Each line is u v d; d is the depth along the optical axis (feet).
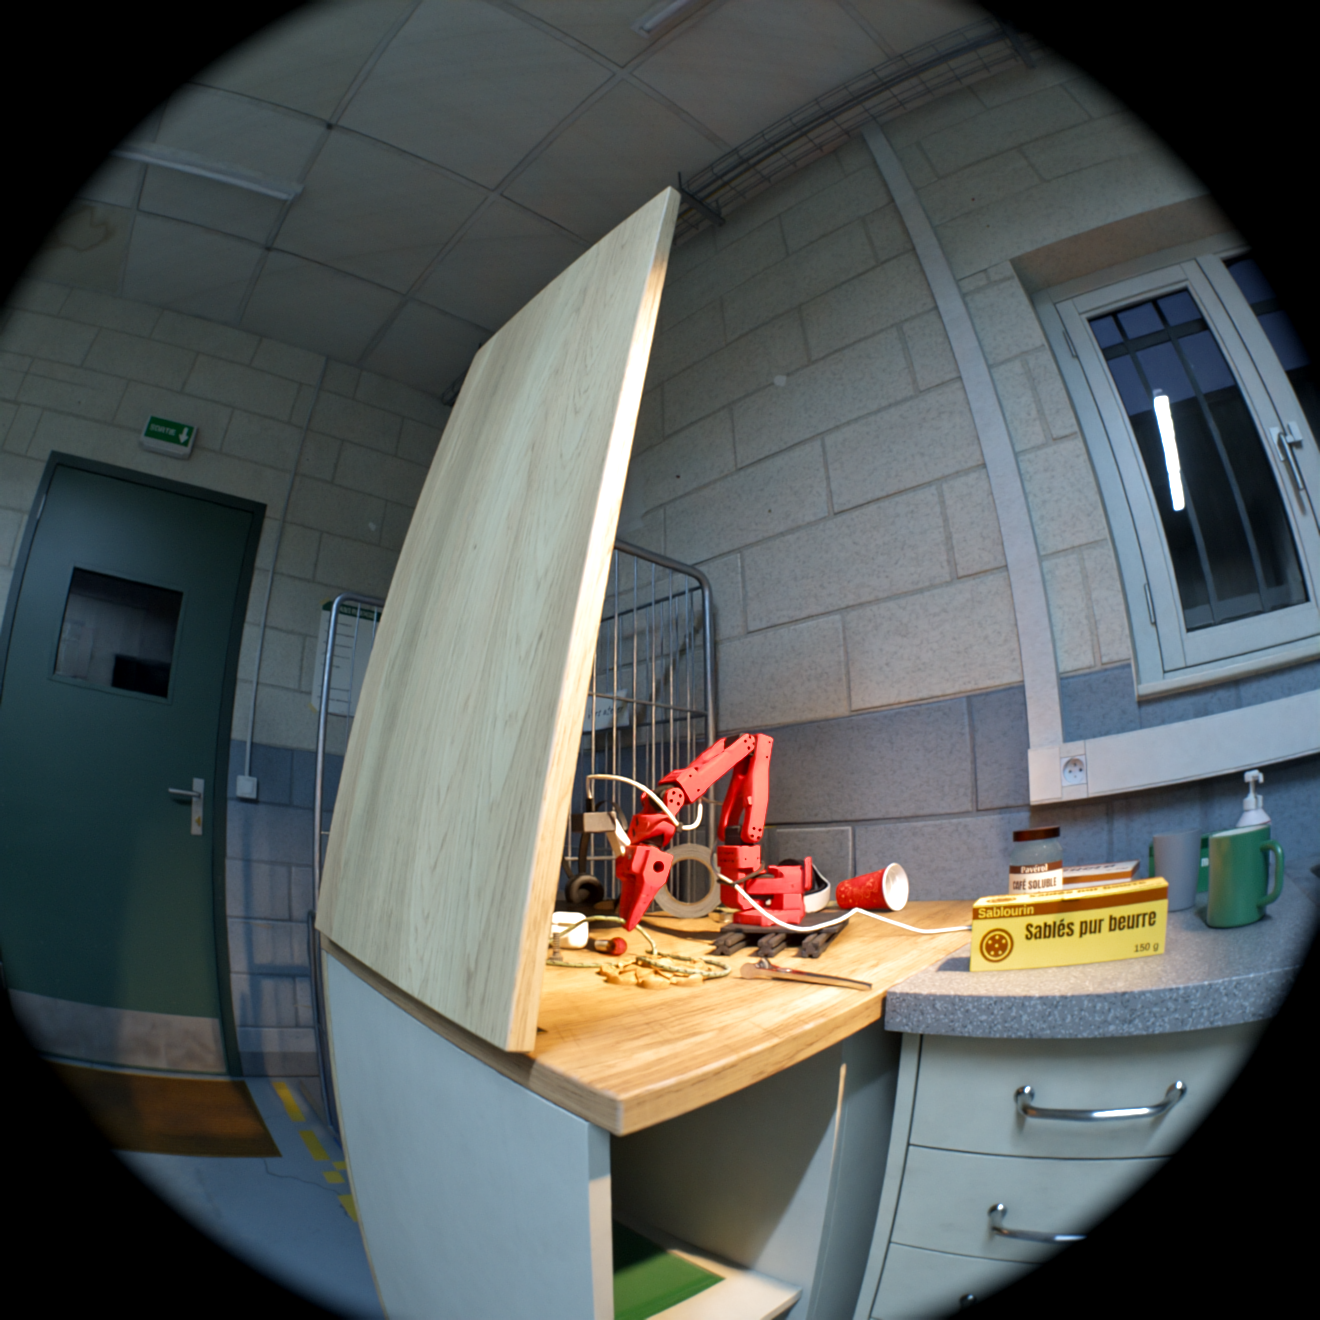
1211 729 2.224
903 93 4.015
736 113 4.581
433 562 2.389
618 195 5.709
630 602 5.922
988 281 3.645
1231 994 0.873
